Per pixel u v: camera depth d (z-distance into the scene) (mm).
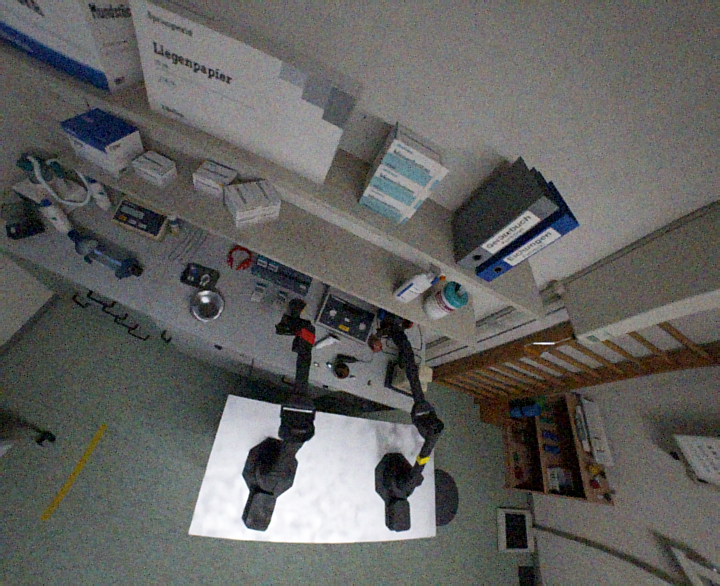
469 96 612
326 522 816
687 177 587
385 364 1298
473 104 625
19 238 852
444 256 737
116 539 1058
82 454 1168
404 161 566
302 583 1264
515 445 2294
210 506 714
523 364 1617
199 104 537
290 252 930
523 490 1931
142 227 1071
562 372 1548
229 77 480
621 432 1711
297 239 976
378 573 1428
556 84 531
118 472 1202
